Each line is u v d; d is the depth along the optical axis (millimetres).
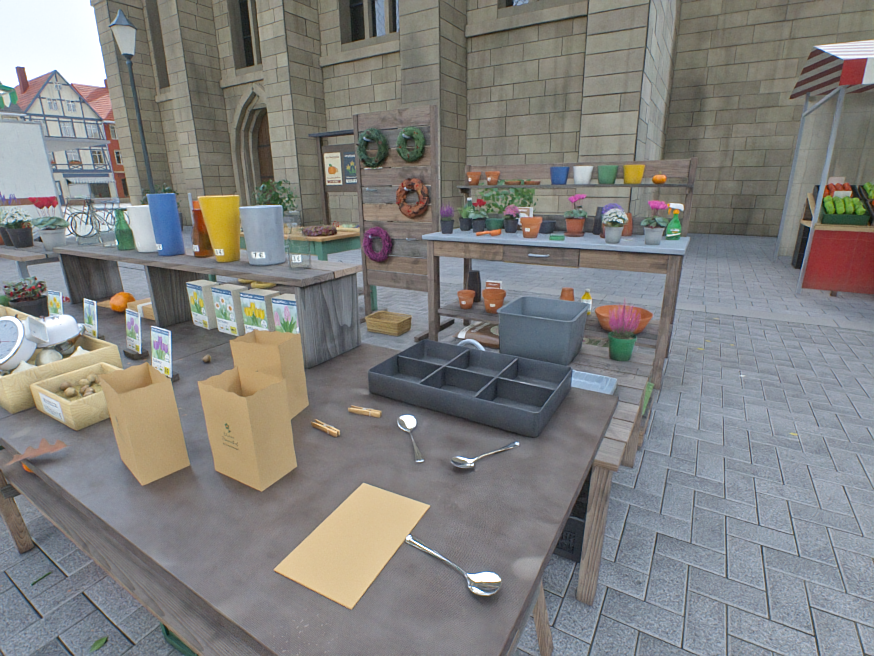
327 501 664
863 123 5962
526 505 650
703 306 4484
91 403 881
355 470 737
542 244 2797
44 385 953
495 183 3403
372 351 1266
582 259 2728
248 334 925
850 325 3825
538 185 3180
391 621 477
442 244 3210
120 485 703
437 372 999
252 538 594
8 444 821
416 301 4840
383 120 3539
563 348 1691
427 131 3368
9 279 6548
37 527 1648
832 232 4586
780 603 1303
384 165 3649
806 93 6168
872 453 2014
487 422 862
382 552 567
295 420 898
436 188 3462
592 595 1303
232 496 677
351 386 1047
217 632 970
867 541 1517
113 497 675
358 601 501
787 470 1916
